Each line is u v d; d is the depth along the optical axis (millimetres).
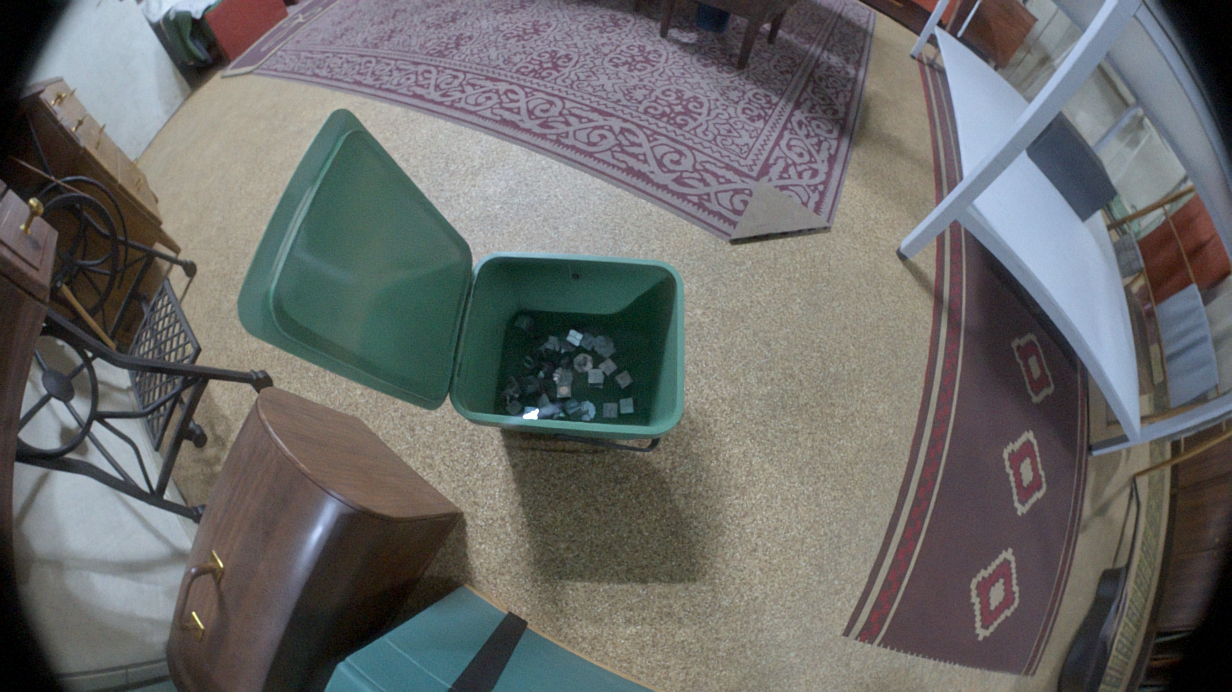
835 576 515
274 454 265
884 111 917
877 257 714
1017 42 924
